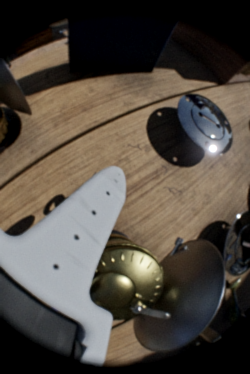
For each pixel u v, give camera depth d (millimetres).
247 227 160
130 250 84
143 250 91
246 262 155
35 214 155
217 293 66
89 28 112
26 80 175
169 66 225
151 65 195
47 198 160
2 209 147
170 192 185
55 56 190
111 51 160
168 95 210
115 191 58
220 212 195
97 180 55
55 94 179
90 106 184
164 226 178
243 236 156
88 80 190
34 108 171
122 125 187
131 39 140
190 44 233
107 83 194
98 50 155
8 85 84
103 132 182
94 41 137
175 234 178
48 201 160
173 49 243
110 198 55
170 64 227
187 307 71
